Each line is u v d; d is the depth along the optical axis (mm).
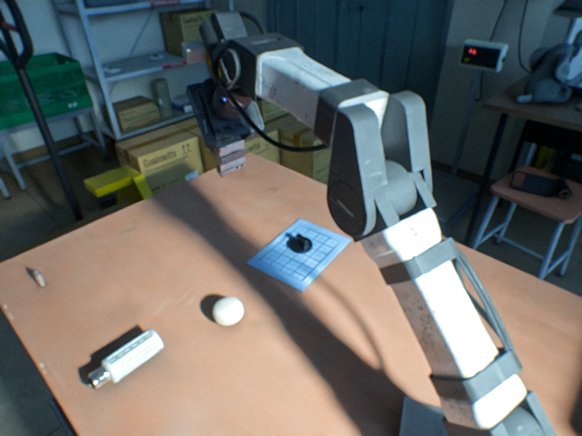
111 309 683
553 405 534
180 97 3480
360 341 622
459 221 2236
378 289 714
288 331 640
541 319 654
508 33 2055
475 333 367
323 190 998
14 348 1571
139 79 3283
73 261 787
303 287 716
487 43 2034
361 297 698
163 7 3204
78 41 2851
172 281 737
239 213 918
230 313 626
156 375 578
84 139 3036
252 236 846
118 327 651
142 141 2095
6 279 747
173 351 611
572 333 630
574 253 2000
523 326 642
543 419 364
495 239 2099
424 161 390
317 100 401
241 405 539
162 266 771
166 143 2071
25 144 2853
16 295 713
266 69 457
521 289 710
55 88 2485
